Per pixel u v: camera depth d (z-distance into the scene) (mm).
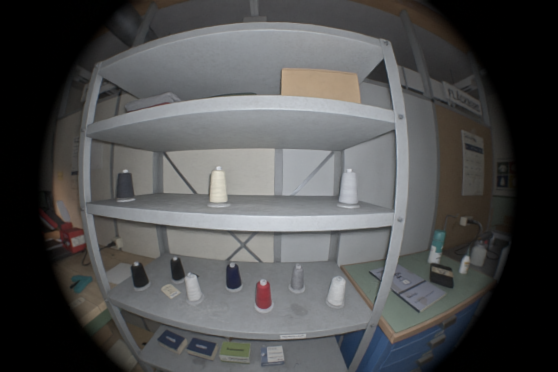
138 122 273
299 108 278
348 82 354
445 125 691
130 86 383
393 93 276
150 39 783
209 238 701
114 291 331
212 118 311
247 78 463
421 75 701
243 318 357
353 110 280
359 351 323
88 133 265
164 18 876
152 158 668
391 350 316
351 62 352
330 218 293
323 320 348
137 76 345
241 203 432
